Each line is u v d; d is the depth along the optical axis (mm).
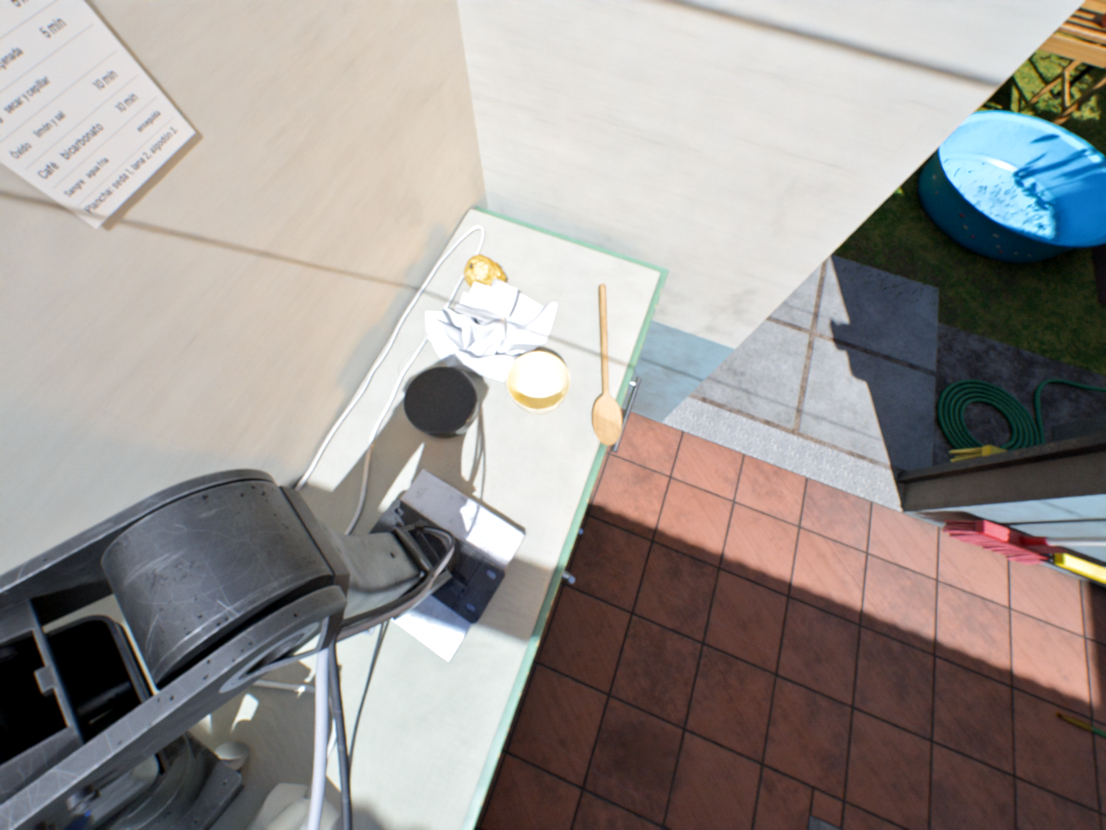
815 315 1752
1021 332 1755
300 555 170
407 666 495
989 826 1145
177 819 345
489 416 615
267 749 462
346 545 287
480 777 469
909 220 1970
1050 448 1053
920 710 1240
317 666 179
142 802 298
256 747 462
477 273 634
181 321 344
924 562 1397
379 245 557
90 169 256
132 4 249
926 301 1796
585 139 633
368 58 428
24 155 229
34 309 256
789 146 534
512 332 664
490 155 729
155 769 239
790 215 619
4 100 215
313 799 179
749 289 783
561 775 1154
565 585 1336
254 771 455
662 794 1146
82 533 146
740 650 1283
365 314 583
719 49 471
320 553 188
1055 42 1860
